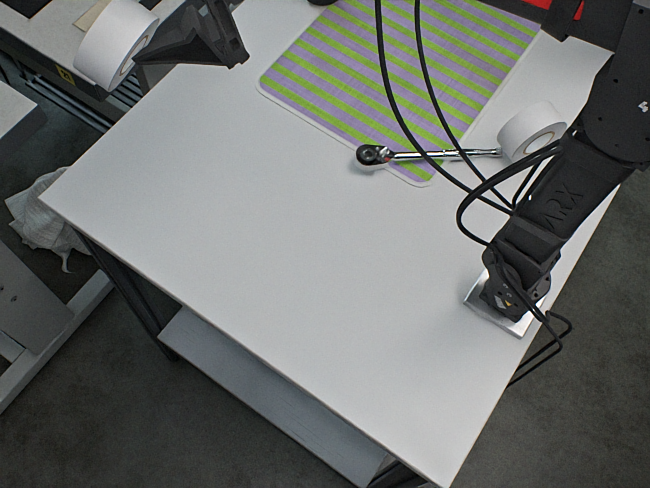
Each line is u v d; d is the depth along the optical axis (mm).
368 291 759
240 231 785
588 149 460
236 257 770
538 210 558
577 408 1495
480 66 913
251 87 881
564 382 1520
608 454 1453
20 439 1408
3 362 1479
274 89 878
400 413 699
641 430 1480
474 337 741
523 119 786
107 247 769
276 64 897
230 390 1250
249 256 771
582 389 1515
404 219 803
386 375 717
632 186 1767
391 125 861
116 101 1362
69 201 792
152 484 1381
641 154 416
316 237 787
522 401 1496
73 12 956
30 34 934
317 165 831
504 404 1491
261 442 1429
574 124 455
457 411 703
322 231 791
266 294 752
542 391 1509
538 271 619
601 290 1628
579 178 495
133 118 850
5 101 881
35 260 1591
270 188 813
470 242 793
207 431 1434
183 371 1490
